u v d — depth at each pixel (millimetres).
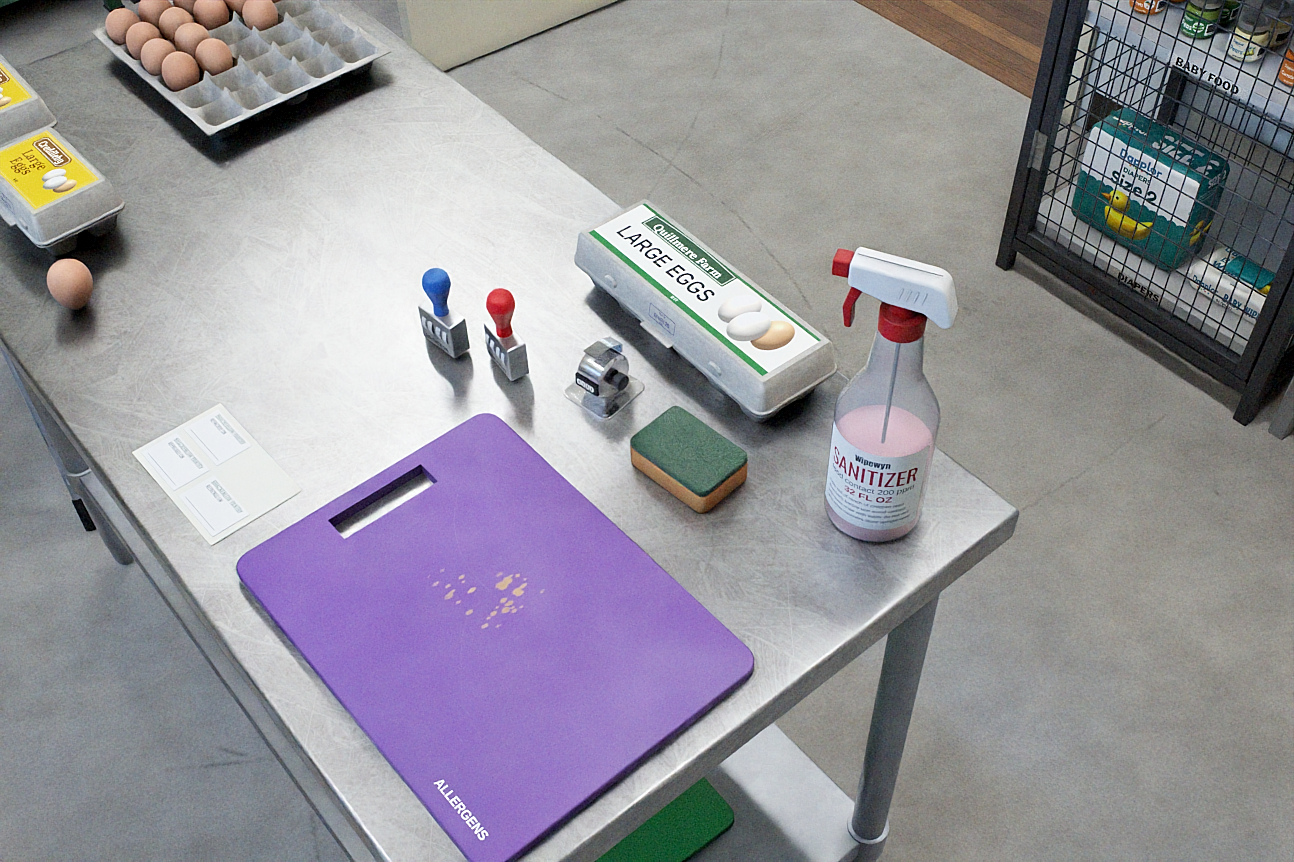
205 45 1668
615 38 3332
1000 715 2063
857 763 2015
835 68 3226
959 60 3237
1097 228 2594
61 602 2240
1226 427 2442
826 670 1143
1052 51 2366
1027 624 2171
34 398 1980
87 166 1492
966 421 2465
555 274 1459
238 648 1150
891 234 2817
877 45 3287
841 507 1193
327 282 1458
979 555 1227
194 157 1612
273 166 1597
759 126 3078
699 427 1263
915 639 1351
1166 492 2345
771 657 1133
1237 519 2303
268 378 1363
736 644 1127
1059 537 2286
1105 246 2580
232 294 1448
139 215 1541
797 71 3221
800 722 2063
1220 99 2735
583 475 1270
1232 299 2424
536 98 3170
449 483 1250
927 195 2900
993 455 2410
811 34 3326
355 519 1240
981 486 1250
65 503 2382
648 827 1684
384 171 1586
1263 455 2396
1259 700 2071
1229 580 2220
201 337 1405
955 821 1951
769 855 1670
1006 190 2906
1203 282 2456
